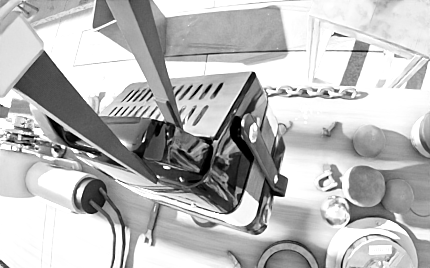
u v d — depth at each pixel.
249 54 1.482
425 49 0.557
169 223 0.580
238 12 1.565
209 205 0.162
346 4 0.658
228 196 0.160
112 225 0.591
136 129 0.116
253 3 1.538
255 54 1.468
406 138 0.433
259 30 1.487
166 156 0.116
